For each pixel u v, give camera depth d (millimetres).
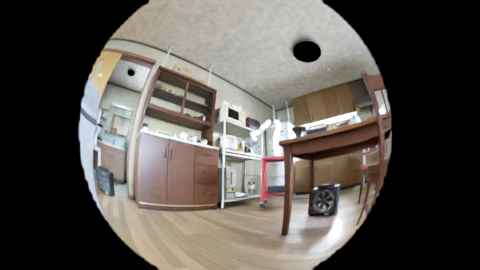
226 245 668
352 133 644
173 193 1383
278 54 2206
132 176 1409
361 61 1563
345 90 2529
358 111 2466
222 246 649
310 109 3220
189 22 1520
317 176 2587
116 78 2366
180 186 1468
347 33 1086
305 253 406
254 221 1228
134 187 1316
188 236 740
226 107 2266
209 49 2154
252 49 2153
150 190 1200
